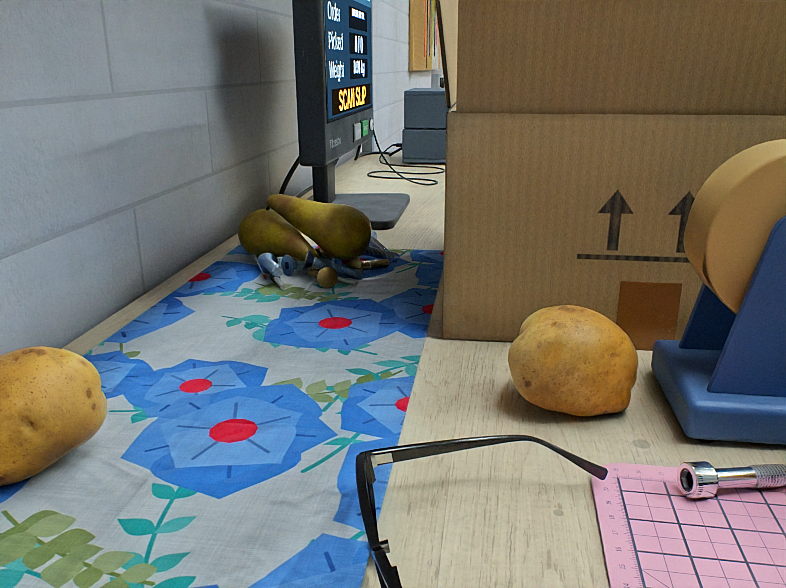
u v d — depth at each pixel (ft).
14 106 1.752
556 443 1.436
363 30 3.647
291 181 4.192
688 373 1.528
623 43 1.646
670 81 1.669
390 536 1.154
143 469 1.338
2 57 1.691
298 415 1.543
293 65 4.138
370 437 1.452
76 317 2.044
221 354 1.868
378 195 3.892
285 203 2.549
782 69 1.625
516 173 1.799
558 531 1.166
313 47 2.815
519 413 1.559
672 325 1.867
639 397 1.633
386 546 1.054
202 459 1.372
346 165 5.372
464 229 1.864
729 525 1.164
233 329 2.044
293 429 1.484
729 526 1.162
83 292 2.073
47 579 1.053
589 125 1.737
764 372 1.408
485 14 1.660
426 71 12.117
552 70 1.695
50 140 1.892
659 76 1.668
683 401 1.444
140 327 2.061
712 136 1.705
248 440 1.441
